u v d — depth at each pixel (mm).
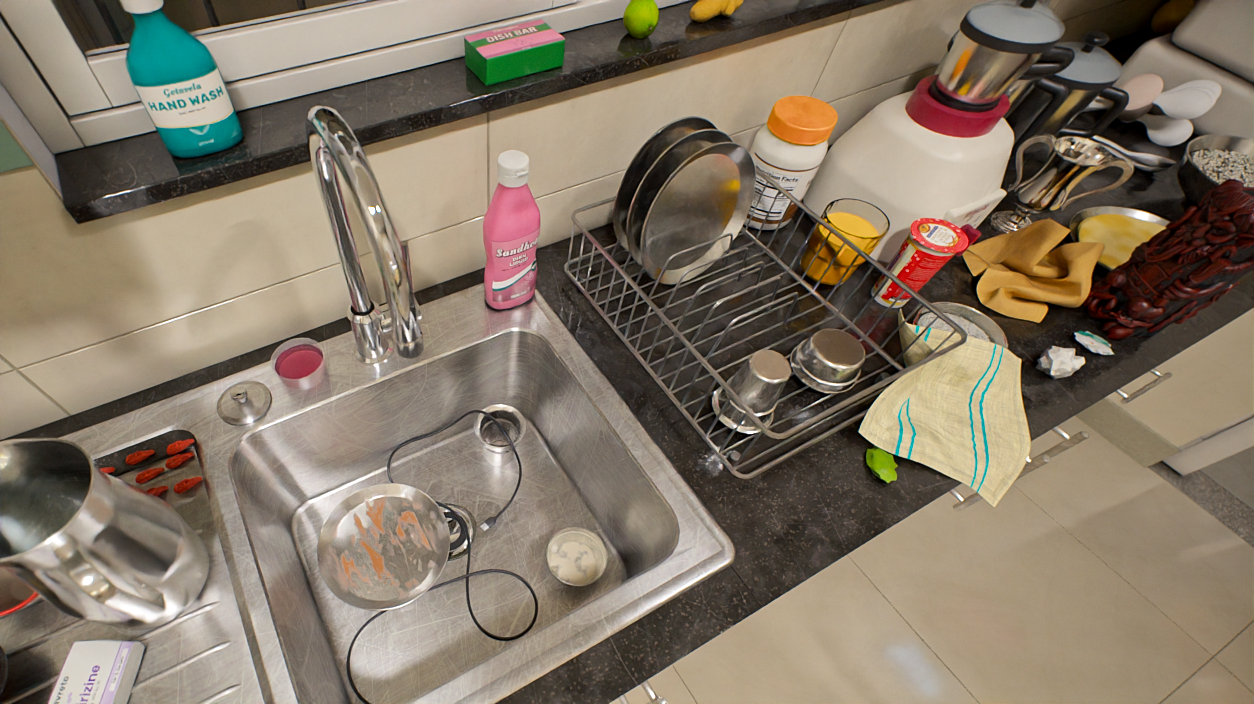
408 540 813
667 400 721
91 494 428
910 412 713
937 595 1452
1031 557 1510
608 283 833
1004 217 900
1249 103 953
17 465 461
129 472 663
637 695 1319
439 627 751
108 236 563
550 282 833
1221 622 1426
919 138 746
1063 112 899
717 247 806
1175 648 1391
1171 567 1501
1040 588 1465
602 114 737
